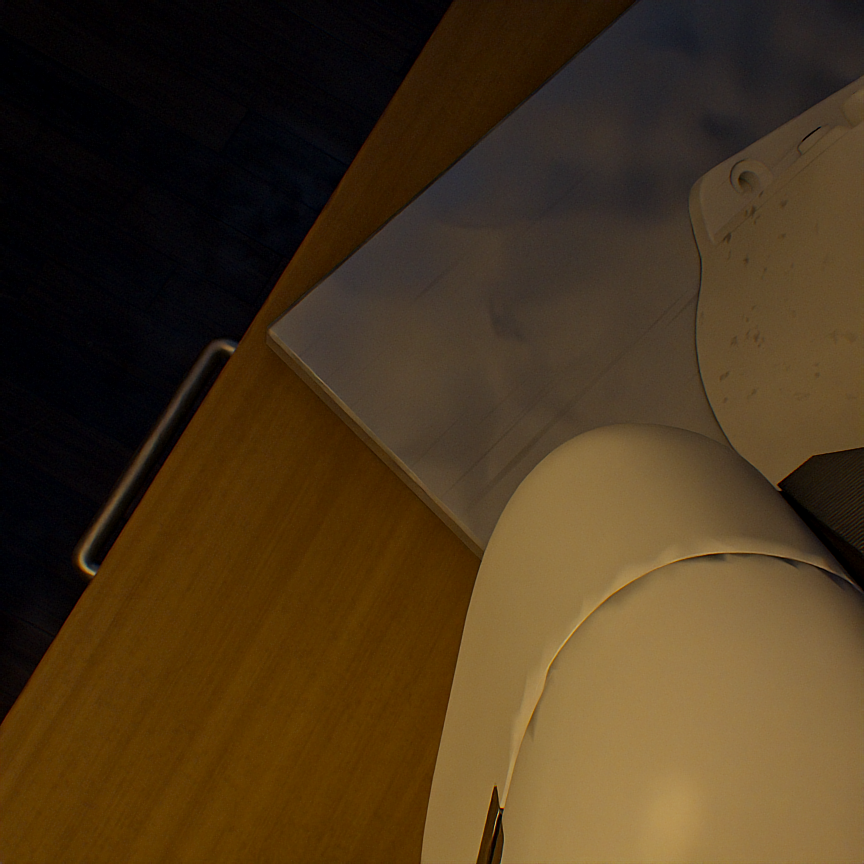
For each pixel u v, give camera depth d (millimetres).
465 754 74
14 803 355
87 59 1262
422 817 376
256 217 1256
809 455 382
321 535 391
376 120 1308
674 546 57
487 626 73
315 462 396
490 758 65
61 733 362
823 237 348
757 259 383
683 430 75
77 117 1245
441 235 406
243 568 384
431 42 441
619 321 411
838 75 452
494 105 440
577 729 52
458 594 395
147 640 373
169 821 362
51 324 1189
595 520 64
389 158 427
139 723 367
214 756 369
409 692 384
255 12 1311
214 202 1251
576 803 51
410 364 393
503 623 68
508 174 416
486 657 72
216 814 365
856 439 362
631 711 50
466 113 437
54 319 1191
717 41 445
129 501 458
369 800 374
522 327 404
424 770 379
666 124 433
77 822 357
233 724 372
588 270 413
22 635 1116
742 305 390
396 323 396
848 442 365
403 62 1330
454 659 389
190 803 364
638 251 419
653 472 66
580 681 54
